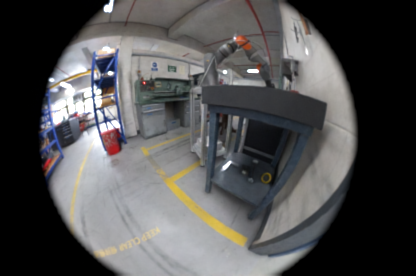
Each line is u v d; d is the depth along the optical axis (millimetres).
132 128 1916
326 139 133
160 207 612
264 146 1021
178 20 1160
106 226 279
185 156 1332
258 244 227
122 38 886
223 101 405
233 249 292
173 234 413
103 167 902
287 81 1165
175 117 2735
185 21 1078
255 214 444
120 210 477
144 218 487
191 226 485
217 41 2260
